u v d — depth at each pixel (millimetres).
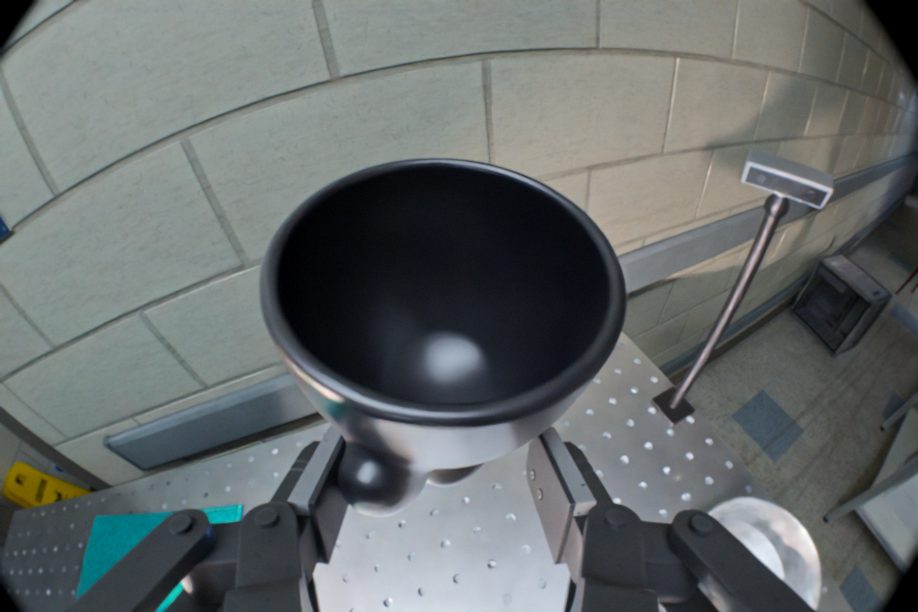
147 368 479
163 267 401
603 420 532
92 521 446
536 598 357
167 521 53
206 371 533
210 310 471
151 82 267
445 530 439
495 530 431
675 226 766
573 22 390
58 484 1035
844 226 1499
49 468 1064
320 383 56
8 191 235
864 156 1066
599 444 502
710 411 1386
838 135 838
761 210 847
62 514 448
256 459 551
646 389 560
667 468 454
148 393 508
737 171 724
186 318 461
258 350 551
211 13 252
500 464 504
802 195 233
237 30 275
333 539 77
